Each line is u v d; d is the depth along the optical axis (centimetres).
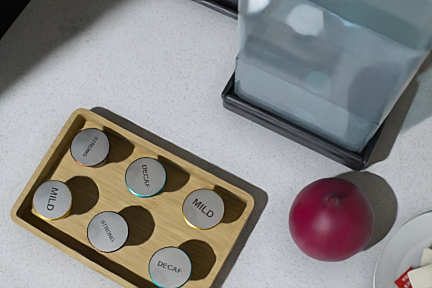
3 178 56.9
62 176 56.7
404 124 58.9
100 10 62.7
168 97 59.6
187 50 61.2
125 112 59.1
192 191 53.4
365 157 53.6
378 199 56.5
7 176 57.0
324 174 57.3
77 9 62.8
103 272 52.3
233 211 55.7
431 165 57.6
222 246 54.7
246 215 54.0
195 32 61.9
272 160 57.7
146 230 55.1
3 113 59.1
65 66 60.7
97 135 54.9
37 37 61.7
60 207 52.8
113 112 59.1
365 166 57.5
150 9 62.7
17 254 54.7
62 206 52.8
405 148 58.1
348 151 53.8
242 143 58.2
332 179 52.1
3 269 54.2
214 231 55.2
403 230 54.0
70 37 61.7
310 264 54.6
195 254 54.5
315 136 54.2
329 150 55.1
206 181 56.0
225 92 55.5
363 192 56.7
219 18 62.4
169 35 61.8
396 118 59.1
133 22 62.3
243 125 58.7
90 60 60.9
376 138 54.2
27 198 54.9
